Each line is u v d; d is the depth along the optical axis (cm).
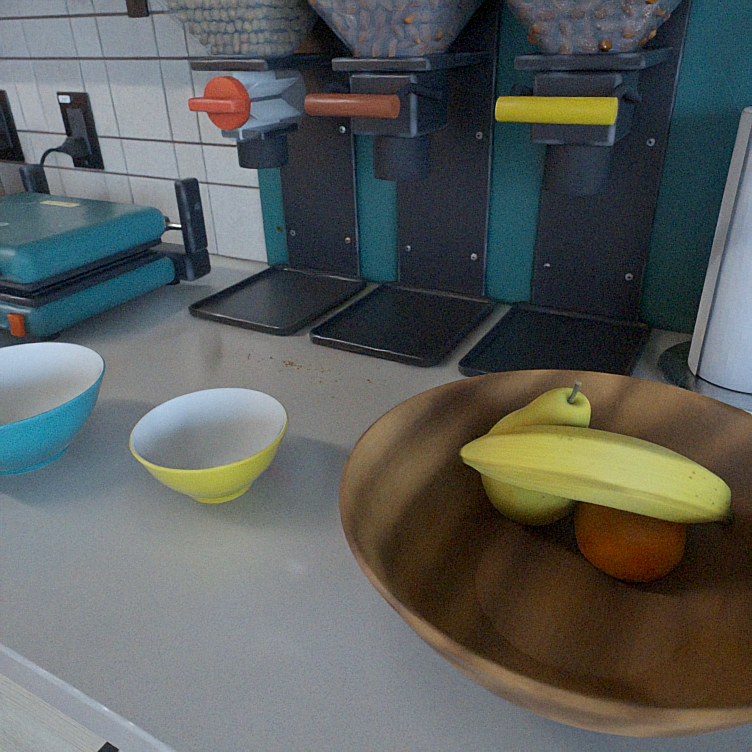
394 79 60.7
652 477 33.7
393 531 37.9
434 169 77.8
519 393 46.5
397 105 56.3
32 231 74.7
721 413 41.8
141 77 95.9
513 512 40.4
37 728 51.9
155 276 85.8
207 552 44.0
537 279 77.1
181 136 96.8
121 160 104.9
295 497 48.9
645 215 68.5
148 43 92.8
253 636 37.7
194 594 40.7
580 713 24.8
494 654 33.1
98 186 110.0
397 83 60.7
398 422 42.2
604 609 37.3
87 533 46.1
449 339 71.9
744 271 54.7
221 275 94.9
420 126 62.6
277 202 92.1
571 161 57.2
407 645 36.9
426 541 39.7
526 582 39.2
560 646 35.1
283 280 90.8
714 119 62.9
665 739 31.8
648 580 37.8
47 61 103.8
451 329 74.3
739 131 53.5
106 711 34.0
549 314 77.3
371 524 35.6
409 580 35.6
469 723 32.7
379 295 84.5
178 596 40.6
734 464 40.5
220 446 52.8
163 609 39.7
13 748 57.4
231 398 53.2
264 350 71.9
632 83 55.8
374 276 89.2
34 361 58.9
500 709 33.3
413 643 37.0
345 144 82.2
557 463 34.0
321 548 44.0
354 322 76.9
